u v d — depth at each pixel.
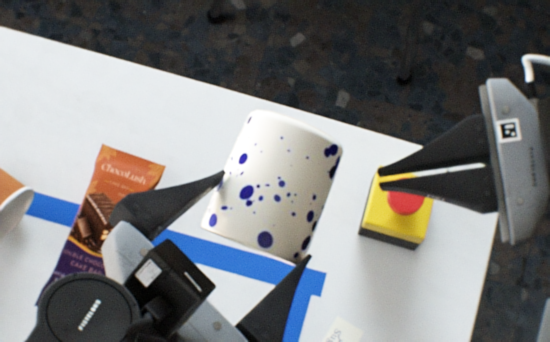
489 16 2.076
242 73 2.013
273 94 2.002
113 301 0.571
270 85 2.007
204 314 0.666
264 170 0.730
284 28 2.047
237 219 0.728
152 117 1.162
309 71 2.020
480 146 0.733
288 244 0.731
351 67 2.026
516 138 0.724
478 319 1.880
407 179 0.745
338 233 1.129
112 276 0.676
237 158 0.747
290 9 2.060
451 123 1.998
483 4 2.084
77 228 1.095
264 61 2.023
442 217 1.139
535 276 1.909
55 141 1.149
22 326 1.084
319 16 2.058
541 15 2.083
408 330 1.098
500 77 2.034
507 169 0.722
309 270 1.114
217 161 1.149
